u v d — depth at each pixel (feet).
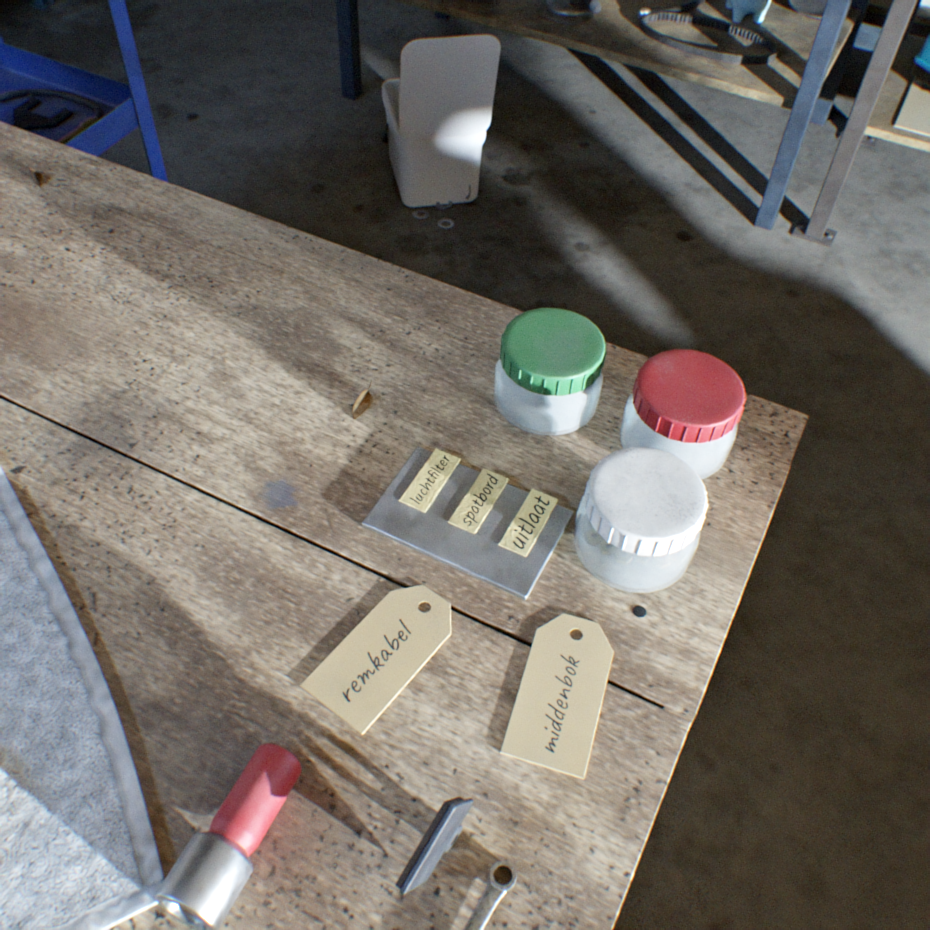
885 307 6.617
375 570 1.832
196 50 8.598
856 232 7.158
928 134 6.409
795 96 6.492
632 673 1.701
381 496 1.922
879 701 4.712
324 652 1.710
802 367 6.210
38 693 1.630
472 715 1.641
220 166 7.456
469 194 7.099
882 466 5.689
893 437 5.841
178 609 1.757
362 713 1.633
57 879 1.439
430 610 1.767
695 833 4.273
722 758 4.500
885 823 4.327
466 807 1.435
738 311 6.544
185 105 8.005
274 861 1.478
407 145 6.727
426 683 1.677
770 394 6.044
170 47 8.618
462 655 1.714
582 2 7.057
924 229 7.207
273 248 2.436
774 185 6.864
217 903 1.357
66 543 1.842
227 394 2.106
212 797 1.538
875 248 7.040
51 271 2.353
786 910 4.076
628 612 1.781
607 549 1.841
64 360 2.158
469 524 1.880
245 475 1.962
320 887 1.455
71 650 1.683
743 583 1.830
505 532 1.874
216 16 9.017
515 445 2.036
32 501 1.904
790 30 7.100
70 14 8.956
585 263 6.826
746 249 6.986
